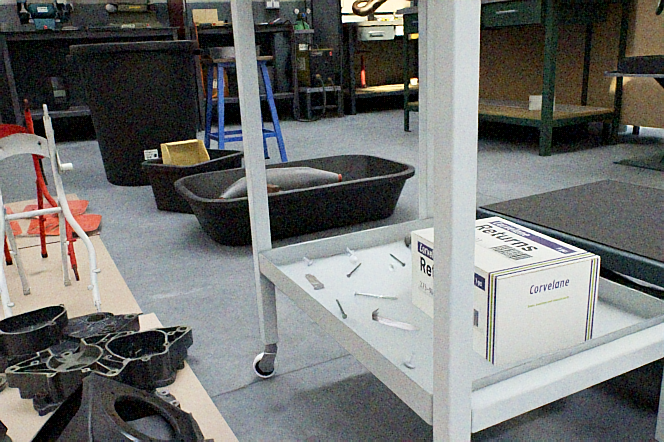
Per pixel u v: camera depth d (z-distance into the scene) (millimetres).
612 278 1080
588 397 1085
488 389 653
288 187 2294
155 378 1175
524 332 749
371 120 5322
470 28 504
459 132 524
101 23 5170
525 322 745
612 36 3496
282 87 6052
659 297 976
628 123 3497
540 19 3150
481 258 780
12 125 1777
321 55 5431
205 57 5307
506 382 665
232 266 1843
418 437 998
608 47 3533
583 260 756
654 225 1093
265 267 1083
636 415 1027
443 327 586
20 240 2211
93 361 1151
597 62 3619
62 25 4969
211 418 1072
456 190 538
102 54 2826
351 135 4472
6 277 1833
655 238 1024
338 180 2382
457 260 559
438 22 513
